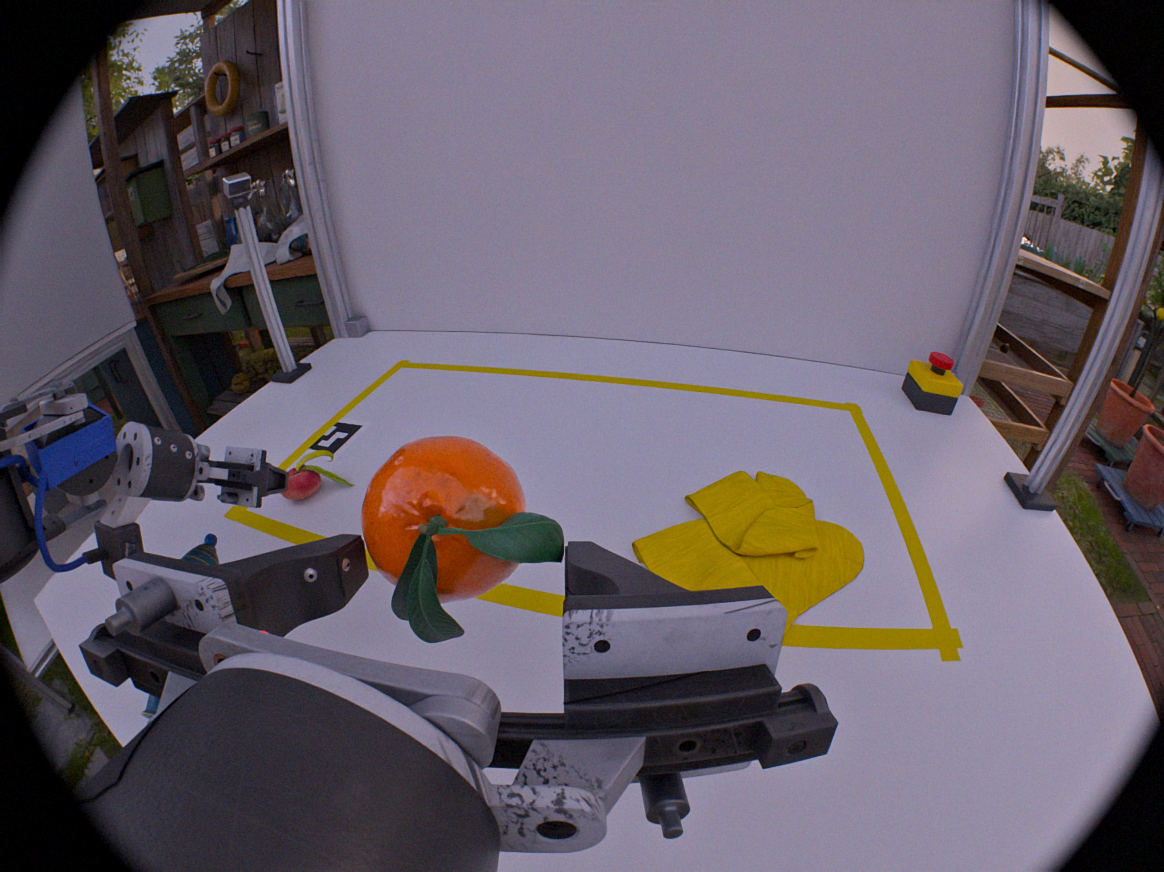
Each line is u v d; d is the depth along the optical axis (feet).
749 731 0.214
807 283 1.924
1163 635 2.006
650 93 1.570
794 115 1.473
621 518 1.271
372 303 2.581
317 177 2.047
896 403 1.792
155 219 3.933
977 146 1.245
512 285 2.313
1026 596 0.872
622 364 2.110
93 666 0.170
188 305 3.612
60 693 1.808
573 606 0.248
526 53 1.539
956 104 1.172
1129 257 0.628
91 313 2.288
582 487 1.387
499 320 2.464
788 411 1.737
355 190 2.119
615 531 1.229
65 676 2.098
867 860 0.473
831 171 1.576
